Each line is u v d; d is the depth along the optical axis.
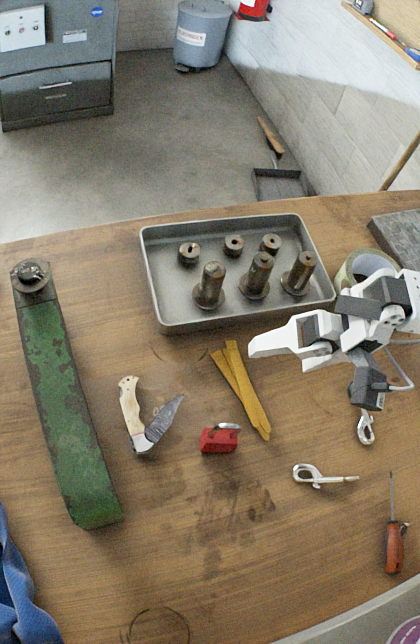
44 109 2.063
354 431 0.606
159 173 2.064
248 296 0.671
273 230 0.765
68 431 0.423
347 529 0.532
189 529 0.507
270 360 0.642
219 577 0.480
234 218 0.720
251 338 0.655
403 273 0.426
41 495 0.495
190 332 0.644
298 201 0.815
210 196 2.035
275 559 0.501
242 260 0.723
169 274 0.687
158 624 0.438
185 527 0.507
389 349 0.684
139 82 2.452
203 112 2.370
